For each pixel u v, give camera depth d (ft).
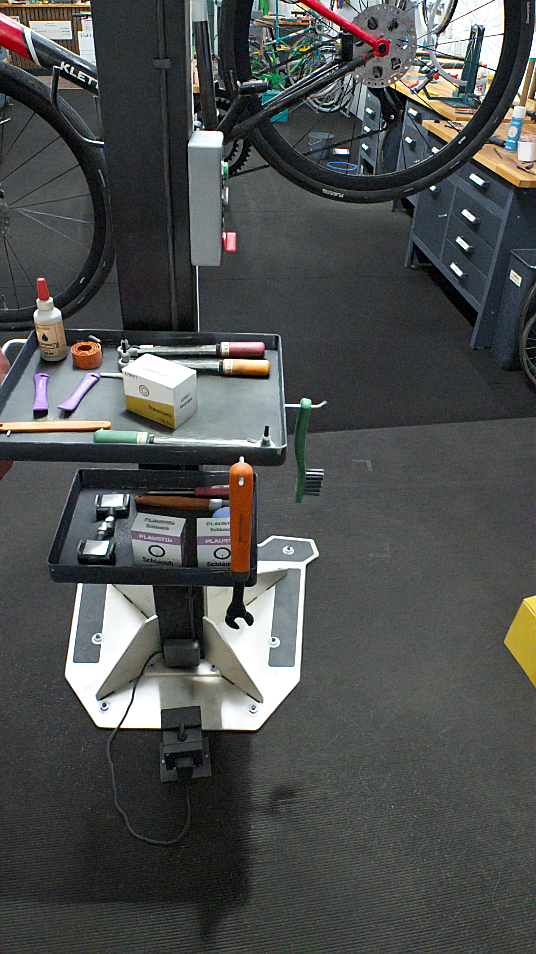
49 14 29.686
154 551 3.557
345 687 5.599
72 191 16.346
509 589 6.528
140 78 2.799
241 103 4.568
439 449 8.321
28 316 5.858
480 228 9.904
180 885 4.340
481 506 7.496
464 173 10.268
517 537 7.117
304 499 7.479
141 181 3.088
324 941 4.108
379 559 6.790
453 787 4.938
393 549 6.910
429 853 4.555
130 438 2.818
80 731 5.188
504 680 5.698
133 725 5.208
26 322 5.881
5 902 4.200
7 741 5.090
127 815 4.691
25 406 3.108
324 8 4.188
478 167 9.796
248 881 4.378
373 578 6.583
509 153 9.703
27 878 4.324
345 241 14.135
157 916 4.186
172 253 3.291
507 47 4.511
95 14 2.636
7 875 4.331
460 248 10.635
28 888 4.276
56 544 3.710
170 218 3.175
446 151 4.982
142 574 3.579
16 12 29.417
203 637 5.452
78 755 5.030
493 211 9.462
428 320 11.249
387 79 4.524
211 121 4.810
